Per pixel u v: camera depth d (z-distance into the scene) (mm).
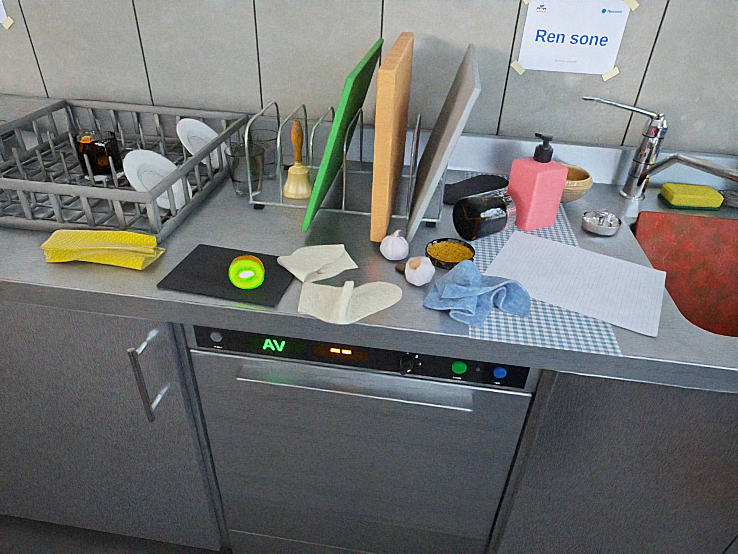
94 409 978
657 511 908
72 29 1263
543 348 735
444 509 1040
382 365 845
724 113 1159
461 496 1009
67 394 965
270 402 936
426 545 1129
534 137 1248
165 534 1205
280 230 988
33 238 926
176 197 1025
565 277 884
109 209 1033
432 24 1144
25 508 1233
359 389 854
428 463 967
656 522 925
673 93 1151
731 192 1173
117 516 1191
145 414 965
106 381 928
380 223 910
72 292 807
